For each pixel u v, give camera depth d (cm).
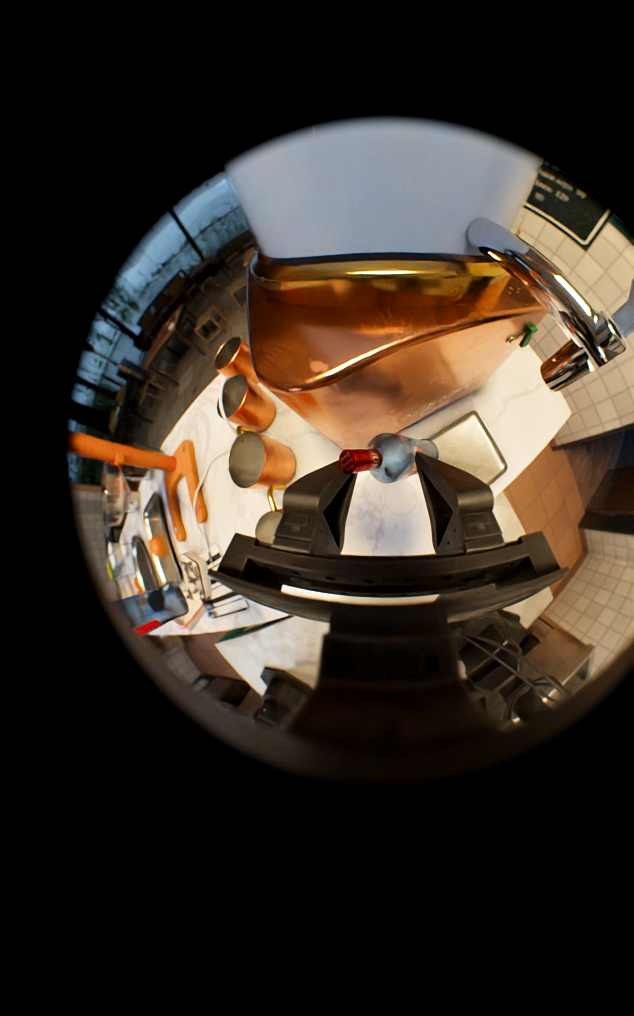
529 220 31.0
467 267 7.3
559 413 31.9
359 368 9.3
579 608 64.6
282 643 26.9
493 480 28.3
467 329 10.1
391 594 6.9
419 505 28.6
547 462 123.4
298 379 8.7
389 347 9.1
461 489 7.5
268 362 8.9
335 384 9.4
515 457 30.0
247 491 28.4
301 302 9.4
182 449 27.3
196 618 15.6
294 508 7.1
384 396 14.1
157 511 25.7
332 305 9.5
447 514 10.5
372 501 28.6
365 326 9.3
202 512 25.7
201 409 31.2
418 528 28.0
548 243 34.4
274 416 30.3
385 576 5.3
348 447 24.2
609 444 128.5
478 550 5.9
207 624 21.5
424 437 30.4
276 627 27.8
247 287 10.9
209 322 153.9
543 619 58.8
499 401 31.8
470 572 5.5
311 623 28.7
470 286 8.3
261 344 9.2
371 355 9.0
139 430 125.4
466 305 9.8
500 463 29.4
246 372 27.2
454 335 10.3
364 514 28.3
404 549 27.4
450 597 29.5
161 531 24.8
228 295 164.3
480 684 12.5
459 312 9.7
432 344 10.3
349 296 8.7
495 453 29.6
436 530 10.1
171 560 23.6
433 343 10.2
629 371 34.8
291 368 8.8
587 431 81.6
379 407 15.7
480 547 5.9
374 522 28.1
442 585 6.9
